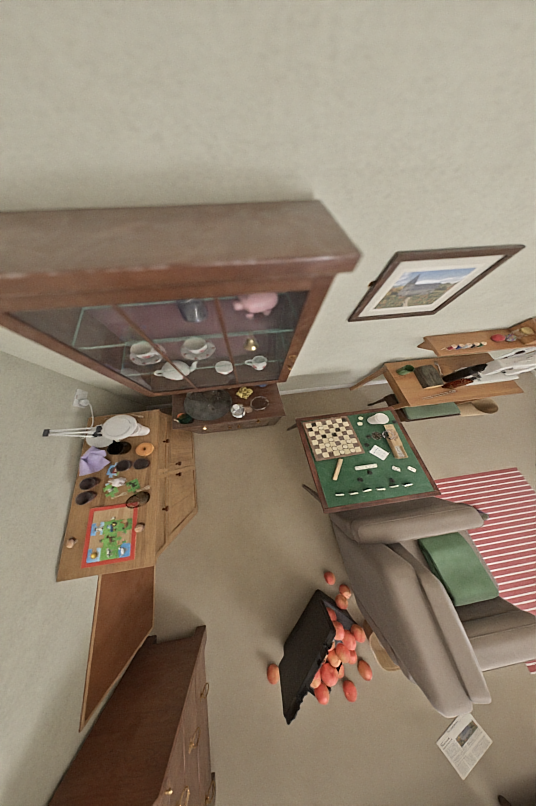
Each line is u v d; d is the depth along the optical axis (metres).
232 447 2.014
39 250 0.348
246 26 0.274
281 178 0.436
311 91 0.332
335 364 1.602
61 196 0.418
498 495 1.845
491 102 0.369
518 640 1.009
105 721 0.960
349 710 1.264
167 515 1.168
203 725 1.121
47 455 0.999
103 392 1.485
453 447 2.051
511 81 0.348
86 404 1.261
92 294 0.389
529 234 0.655
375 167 0.438
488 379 1.528
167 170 0.401
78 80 0.296
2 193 0.402
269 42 0.287
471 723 1.244
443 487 1.869
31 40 0.265
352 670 1.341
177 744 0.875
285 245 0.369
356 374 1.946
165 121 0.342
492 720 1.255
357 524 1.254
